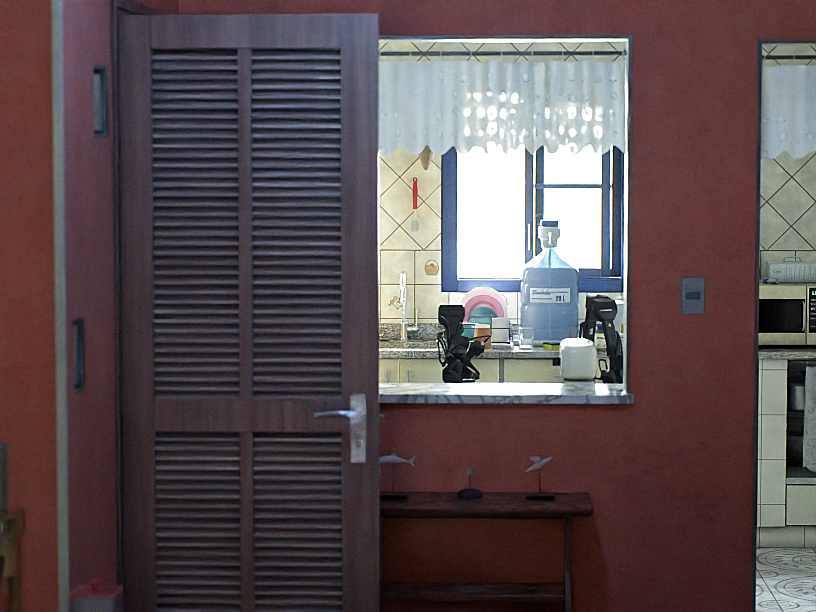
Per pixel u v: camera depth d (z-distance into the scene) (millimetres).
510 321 9912
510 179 12561
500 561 6764
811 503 9314
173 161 5607
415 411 6742
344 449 5626
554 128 6709
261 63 5578
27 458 4958
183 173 5601
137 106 5586
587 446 6726
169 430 5643
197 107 5584
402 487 6761
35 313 4933
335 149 5594
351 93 5559
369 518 5636
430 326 9911
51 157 4905
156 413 5642
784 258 9628
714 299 6676
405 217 9900
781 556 9165
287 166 5585
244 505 5649
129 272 5618
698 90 6632
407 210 9897
